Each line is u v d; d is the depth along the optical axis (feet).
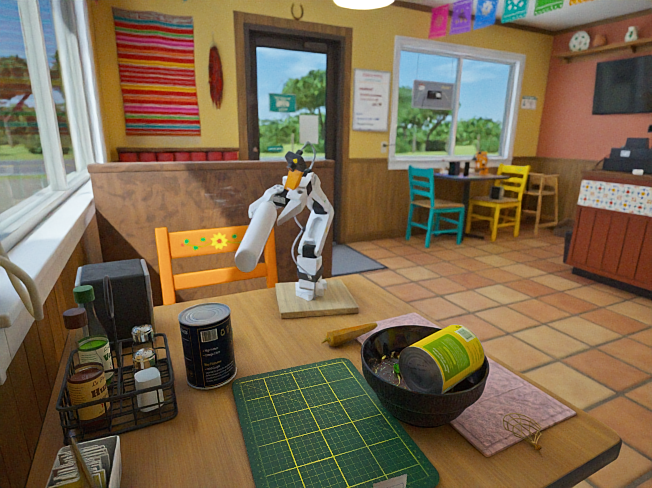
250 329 2.762
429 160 14.728
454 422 1.864
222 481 1.543
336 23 12.046
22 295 1.372
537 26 15.347
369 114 13.288
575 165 15.743
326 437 1.766
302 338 2.651
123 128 10.341
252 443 1.725
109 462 1.402
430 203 14.003
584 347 7.303
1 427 1.842
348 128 13.103
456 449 1.720
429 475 1.572
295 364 2.348
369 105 13.202
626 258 9.789
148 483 1.527
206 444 1.728
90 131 7.835
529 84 16.105
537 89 16.370
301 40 11.894
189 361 2.072
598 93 14.416
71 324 1.645
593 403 5.762
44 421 1.845
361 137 13.421
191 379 2.105
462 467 1.625
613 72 13.796
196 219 5.211
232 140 11.620
